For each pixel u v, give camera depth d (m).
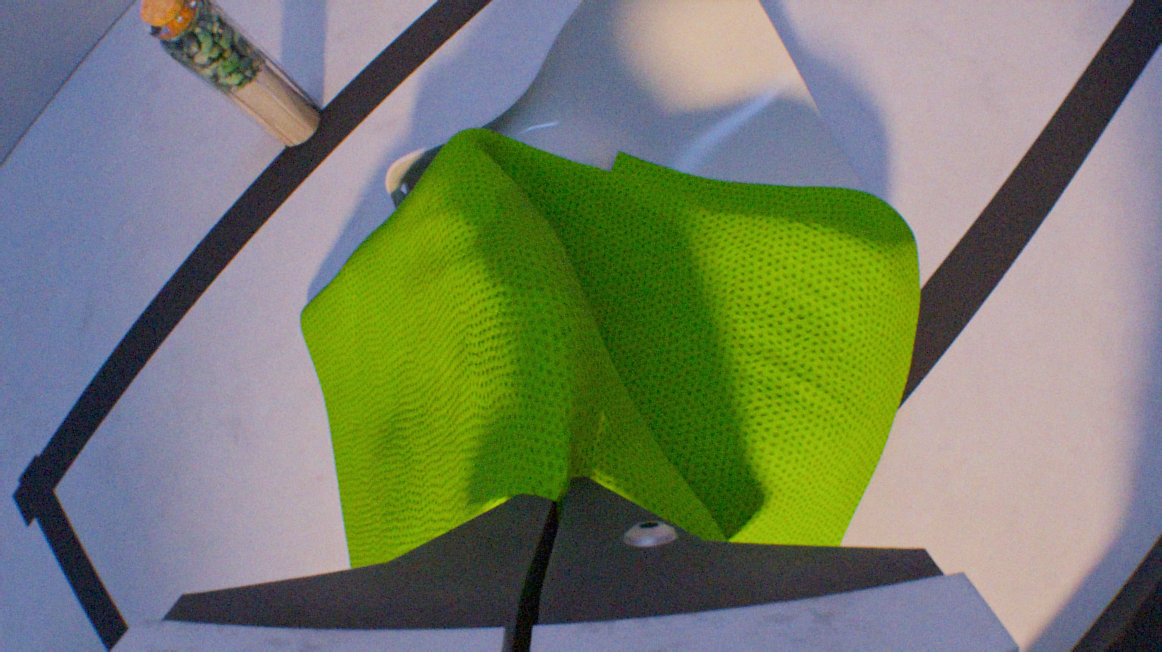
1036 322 0.198
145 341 0.247
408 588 0.068
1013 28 0.217
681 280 0.186
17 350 0.260
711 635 0.053
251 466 0.230
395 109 0.247
